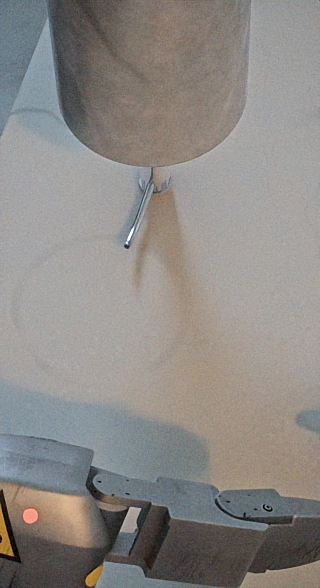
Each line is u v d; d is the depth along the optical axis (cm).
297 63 83.3
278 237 77.6
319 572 68.6
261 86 82.5
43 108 82.0
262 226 78.0
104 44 65.0
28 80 82.9
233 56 67.8
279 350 74.4
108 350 74.5
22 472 52.2
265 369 73.8
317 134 80.9
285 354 74.2
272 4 85.4
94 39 65.0
